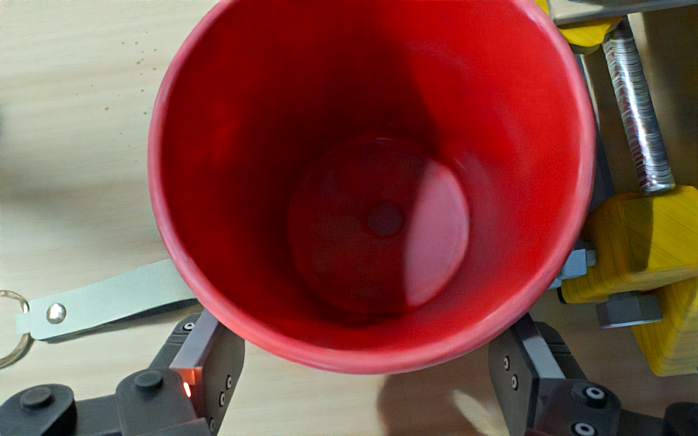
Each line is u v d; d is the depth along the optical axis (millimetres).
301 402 211
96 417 106
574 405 102
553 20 149
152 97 249
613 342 207
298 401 211
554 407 102
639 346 206
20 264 234
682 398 201
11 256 235
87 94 252
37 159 246
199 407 118
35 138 248
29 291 231
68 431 102
